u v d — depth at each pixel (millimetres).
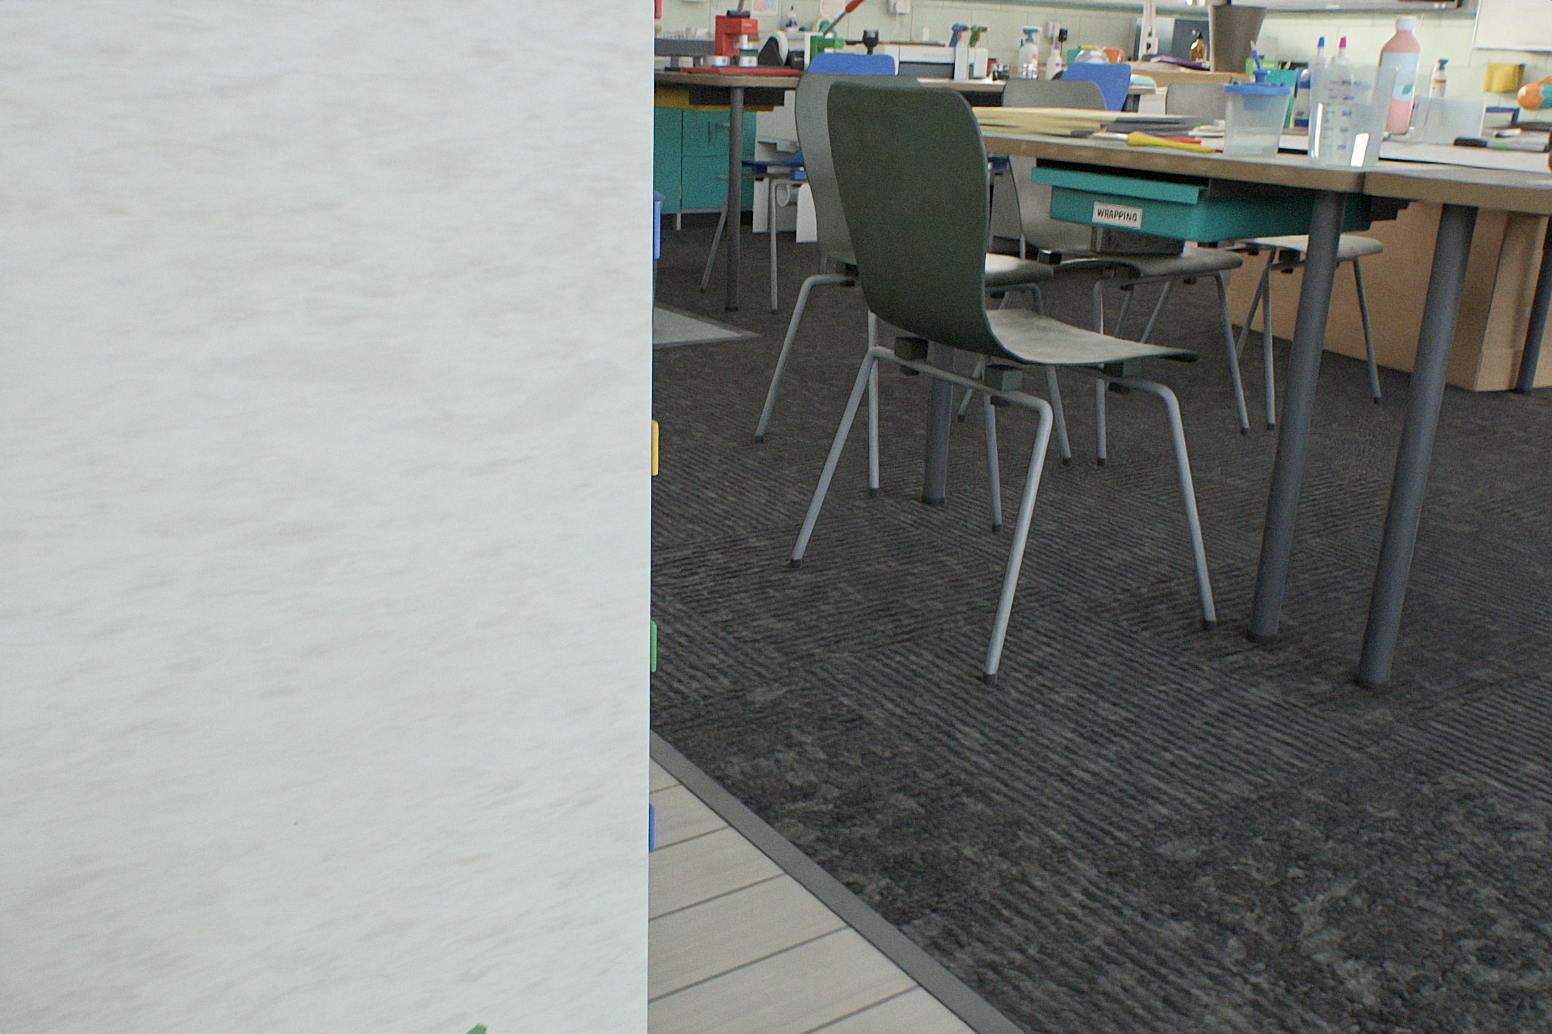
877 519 2383
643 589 554
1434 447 2973
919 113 1672
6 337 404
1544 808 1513
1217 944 1258
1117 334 3226
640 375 526
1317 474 2743
